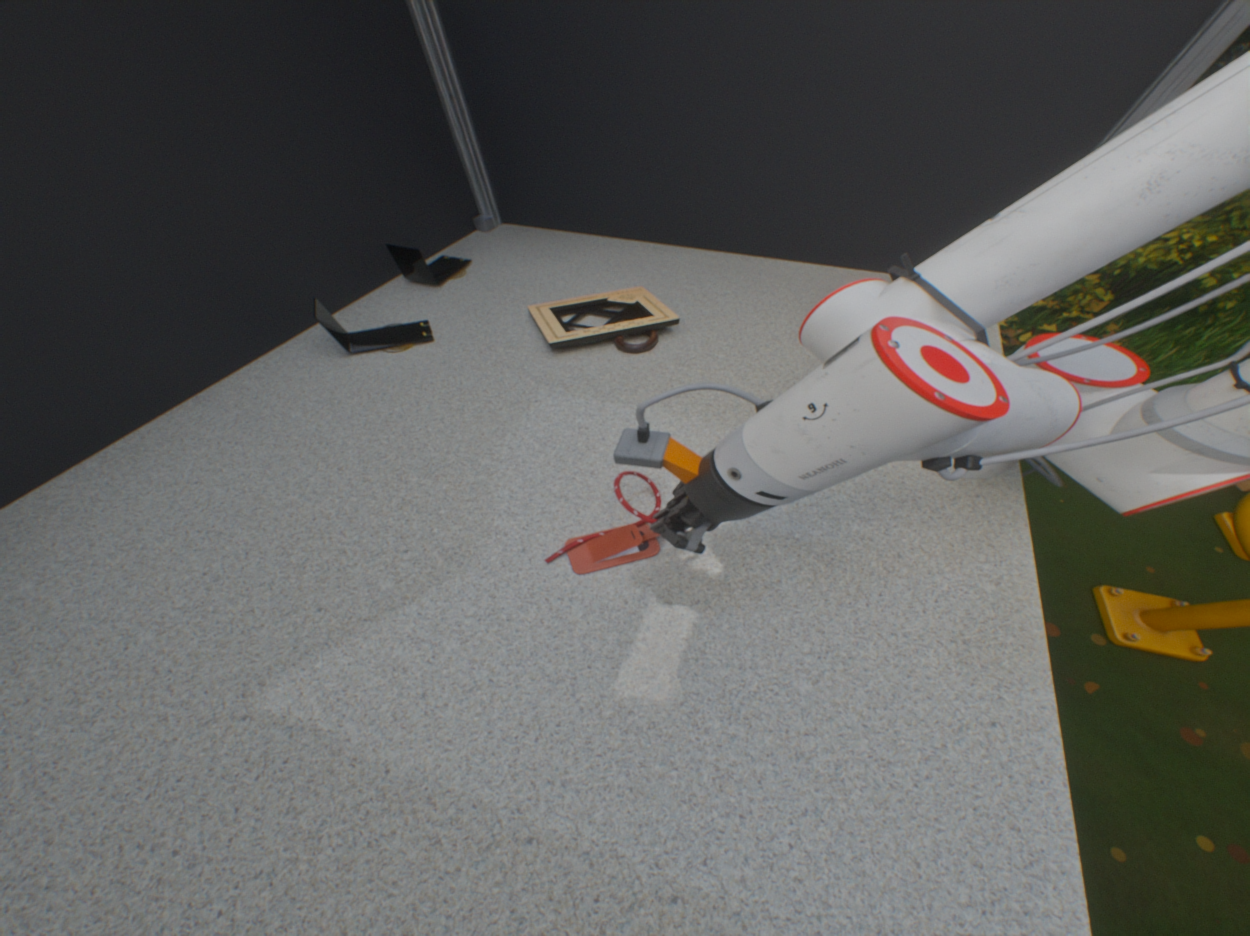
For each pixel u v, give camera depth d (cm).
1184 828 95.9
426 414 67.9
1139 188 22.1
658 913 32.5
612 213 104.6
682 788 37.4
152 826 35.7
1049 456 47.4
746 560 51.5
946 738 39.7
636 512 44.9
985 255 25.4
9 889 33.3
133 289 59.5
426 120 88.9
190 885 33.5
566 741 39.6
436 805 36.6
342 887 33.4
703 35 71.4
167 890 33.3
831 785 37.5
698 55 73.9
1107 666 117.8
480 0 75.9
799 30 67.7
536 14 75.3
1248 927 86.1
